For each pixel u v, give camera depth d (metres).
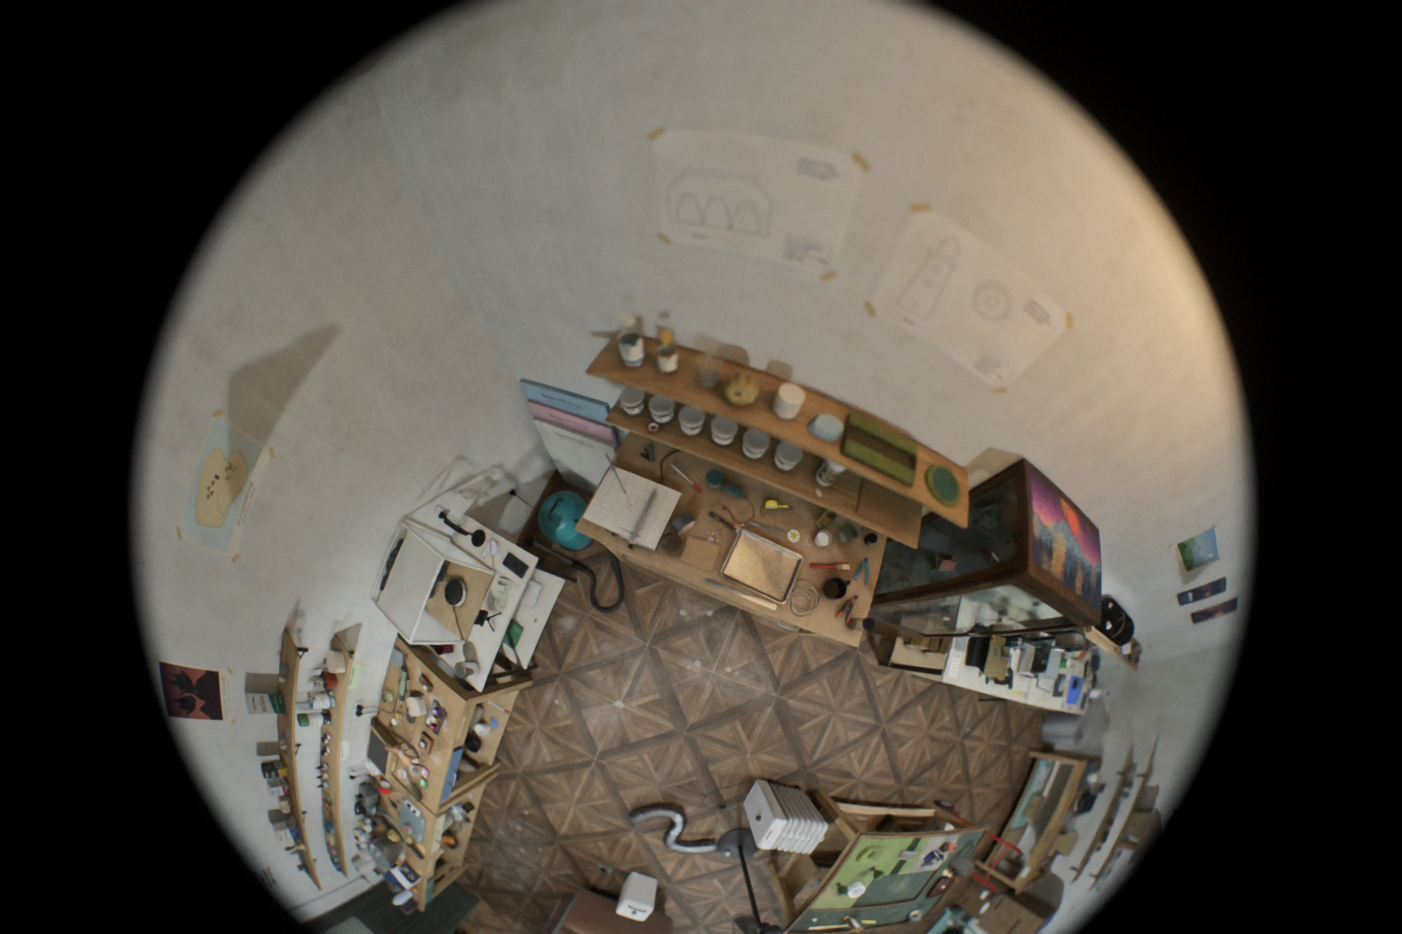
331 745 0.602
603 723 1.883
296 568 0.588
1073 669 1.155
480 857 1.339
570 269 0.775
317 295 0.360
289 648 0.489
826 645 2.061
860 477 1.122
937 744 1.743
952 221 0.290
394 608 0.999
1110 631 0.633
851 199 0.363
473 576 1.453
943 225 0.309
